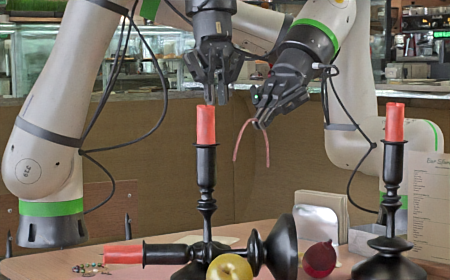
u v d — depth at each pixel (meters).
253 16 1.738
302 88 1.520
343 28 1.624
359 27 1.890
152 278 1.476
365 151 1.840
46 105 1.542
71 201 1.757
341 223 1.729
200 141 1.396
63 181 1.630
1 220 2.055
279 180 5.029
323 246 1.446
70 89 1.548
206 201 1.403
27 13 6.602
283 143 4.980
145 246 1.346
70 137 1.566
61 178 1.595
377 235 1.594
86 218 2.227
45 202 1.736
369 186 4.381
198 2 1.566
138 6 1.724
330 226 1.734
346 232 1.749
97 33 1.546
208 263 1.407
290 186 4.935
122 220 2.275
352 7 1.646
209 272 1.320
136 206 2.286
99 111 1.615
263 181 5.161
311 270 1.442
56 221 1.741
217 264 1.318
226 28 1.581
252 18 1.737
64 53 1.546
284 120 4.909
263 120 1.511
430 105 3.821
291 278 1.321
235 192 5.177
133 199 2.281
